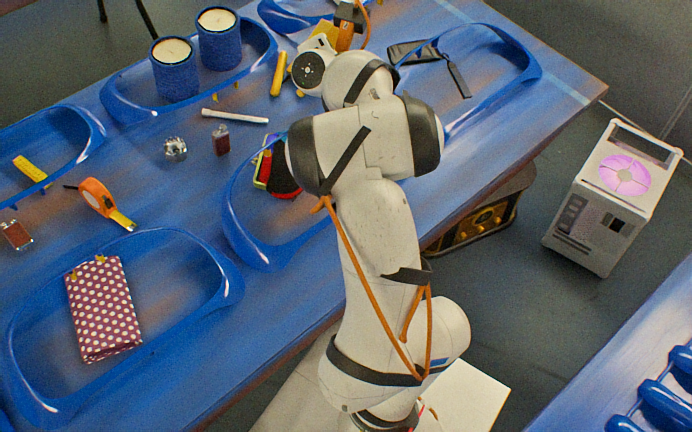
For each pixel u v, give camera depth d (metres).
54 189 1.433
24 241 1.335
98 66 2.705
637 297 2.260
